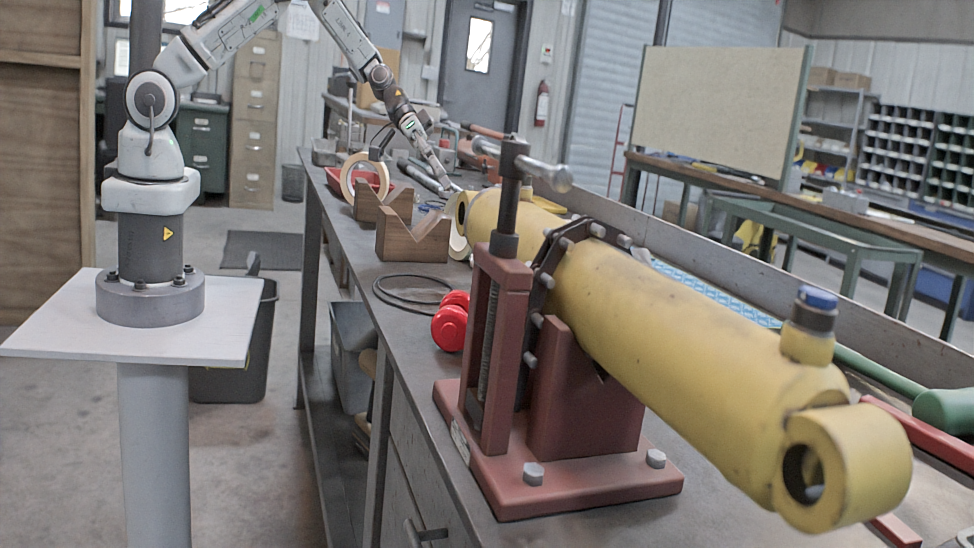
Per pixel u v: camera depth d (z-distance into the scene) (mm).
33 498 1541
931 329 4979
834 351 836
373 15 5609
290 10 5424
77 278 980
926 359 790
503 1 6393
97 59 4849
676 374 342
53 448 1759
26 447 1729
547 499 432
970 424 642
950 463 592
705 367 325
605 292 421
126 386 898
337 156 1695
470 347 506
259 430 2089
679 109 4121
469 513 426
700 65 3931
